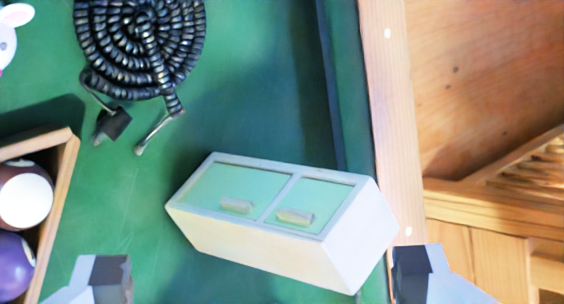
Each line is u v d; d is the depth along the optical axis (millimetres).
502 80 2620
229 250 769
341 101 899
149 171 774
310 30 908
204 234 777
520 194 2155
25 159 685
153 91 754
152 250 786
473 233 2212
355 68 903
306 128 919
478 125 2549
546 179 2353
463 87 2469
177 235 805
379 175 945
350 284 675
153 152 775
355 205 670
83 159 723
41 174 645
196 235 792
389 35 932
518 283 2154
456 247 2267
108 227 748
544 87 2815
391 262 977
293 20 888
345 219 663
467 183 2370
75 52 708
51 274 712
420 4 2280
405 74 960
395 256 248
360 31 901
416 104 2312
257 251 731
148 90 752
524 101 2730
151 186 777
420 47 2299
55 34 693
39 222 652
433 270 239
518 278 2150
